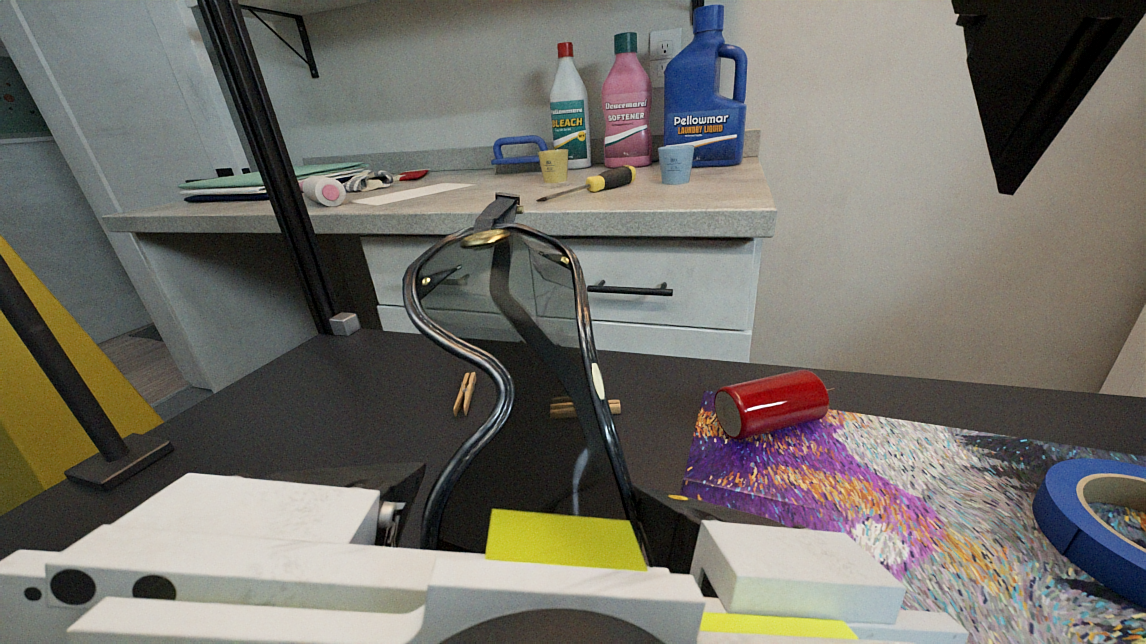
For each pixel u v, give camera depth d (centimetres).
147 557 7.3
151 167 150.6
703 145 90.2
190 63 125.7
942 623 10.6
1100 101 81.6
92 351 79.2
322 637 6.6
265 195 98.1
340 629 6.8
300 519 9.0
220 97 130.6
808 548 11.0
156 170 150.5
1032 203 91.2
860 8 86.6
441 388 51.9
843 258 107.1
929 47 85.9
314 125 138.3
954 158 92.1
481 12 108.8
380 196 90.3
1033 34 12.1
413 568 8.1
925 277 103.3
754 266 62.8
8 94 222.6
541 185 86.8
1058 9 11.5
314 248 63.9
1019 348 103.5
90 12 130.1
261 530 8.5
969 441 37.8
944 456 36.5
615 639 6.5
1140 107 80.3
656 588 7.2
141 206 161.3
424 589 7.7
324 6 116.5
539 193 78.1
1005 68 13.0
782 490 34.7
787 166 102.4
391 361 58.9
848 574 10.2
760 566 10.0
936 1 82.8
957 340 107.0
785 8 90.2
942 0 82.5
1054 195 89.6
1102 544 26.1
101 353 80.4
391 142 132.3
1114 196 86.7
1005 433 38.3
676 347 70.2
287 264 138.7
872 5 85.9
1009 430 38.6
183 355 195.3
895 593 10.1
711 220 57.0
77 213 250.9
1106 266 91.8
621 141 98.9
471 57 114.2
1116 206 87.3
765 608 9.8
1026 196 91.0
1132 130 81.9
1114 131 82.8
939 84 87.8
